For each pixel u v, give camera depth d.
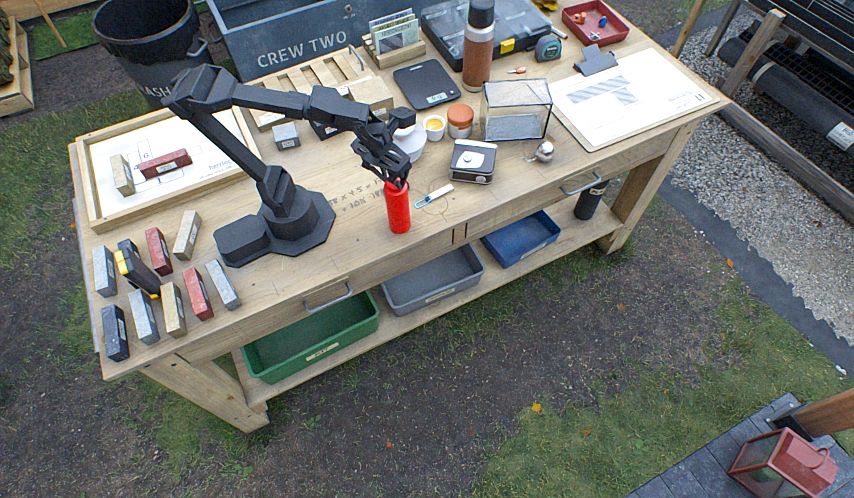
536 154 1.304
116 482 1.702
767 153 2.432
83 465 1.736
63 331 2.021
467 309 2.018
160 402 1.849
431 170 1.318
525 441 1.732
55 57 3.069
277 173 1.106
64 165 2.525
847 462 1.667
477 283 1.789
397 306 1.643
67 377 1.911
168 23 2.502
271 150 1.376
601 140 1.348
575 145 1.351
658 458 1.689
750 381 1.821
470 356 1.908
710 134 2.514
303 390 1.856
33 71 3.006
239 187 1.306
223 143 0.977
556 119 1.408
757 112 2.589
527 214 1.449
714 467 1.671
